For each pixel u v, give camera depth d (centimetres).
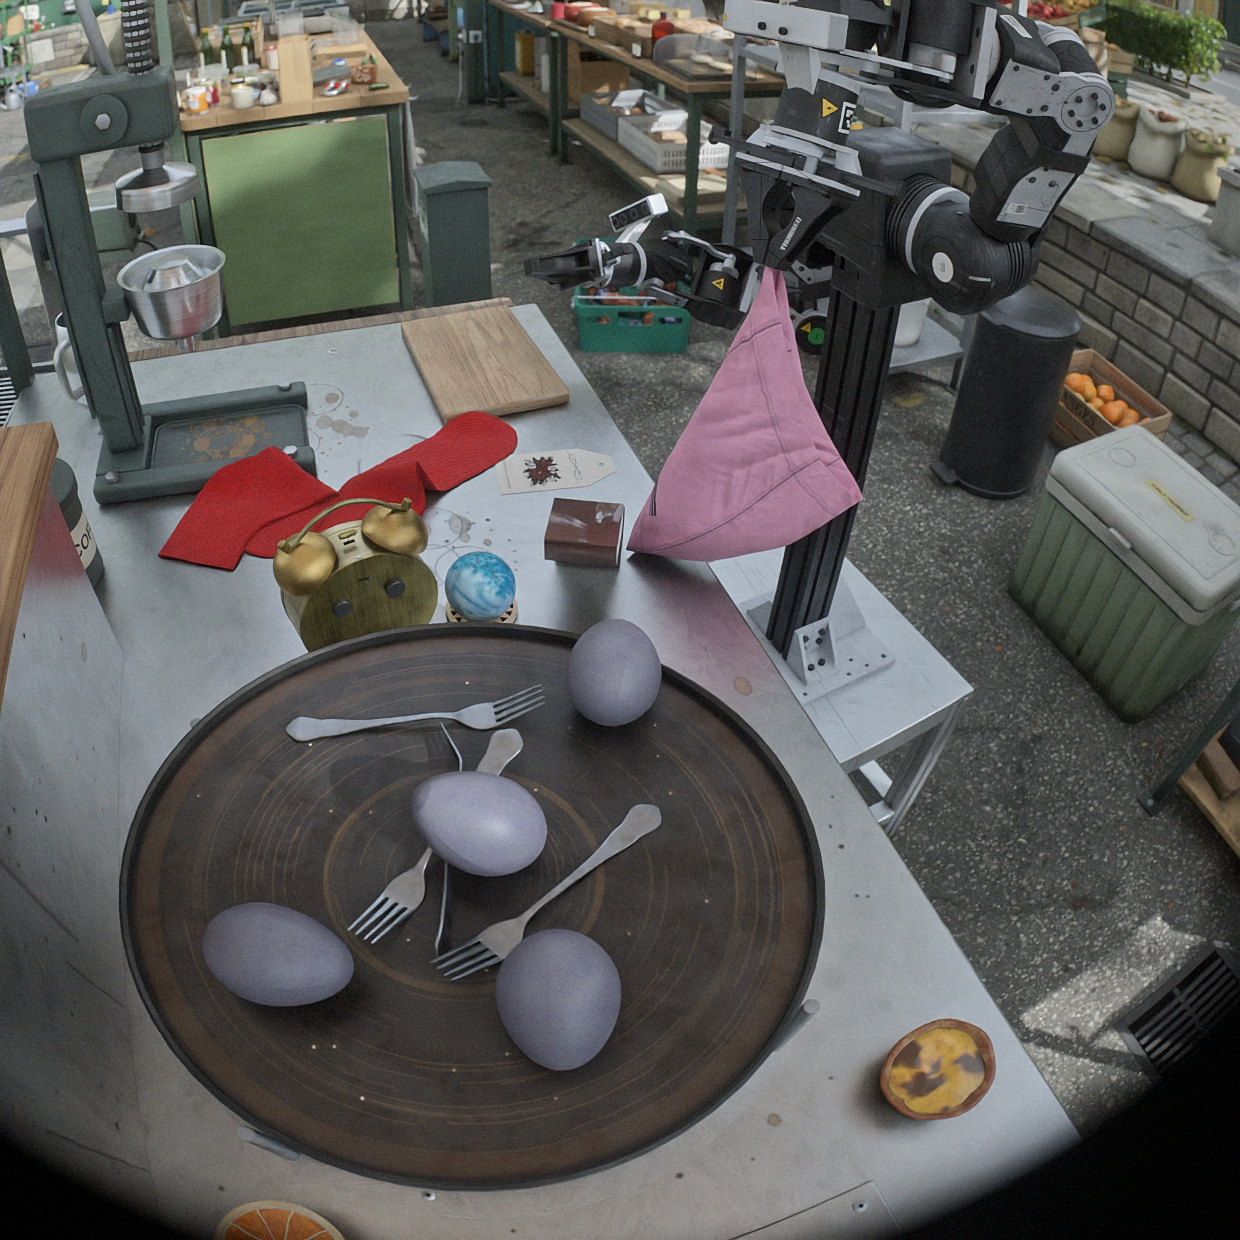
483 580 69.6
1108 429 218.3
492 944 37.5
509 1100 29.1
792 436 69.4
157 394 104.7
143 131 74.3
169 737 59.4
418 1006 34.0
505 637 58.5
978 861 126.2
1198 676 152.6
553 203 430.8
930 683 114.5
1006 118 229.0
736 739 50.0
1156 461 165.5
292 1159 29.4
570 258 105.4
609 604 74.2
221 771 47.1
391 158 290.8
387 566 63.8
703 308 111.5
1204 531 142.5
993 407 212.9
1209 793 115.4
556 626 72.0
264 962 31.2
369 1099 28.7
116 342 84.2
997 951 107.6
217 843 42.3
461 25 881.1
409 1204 27.8
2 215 451.3
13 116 709.1
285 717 51.5
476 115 589.2
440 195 166.5
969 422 221.3
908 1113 29.6
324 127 277.6
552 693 54.0
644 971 36.0
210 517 83.4
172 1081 33.6
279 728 50.6
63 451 93.1
